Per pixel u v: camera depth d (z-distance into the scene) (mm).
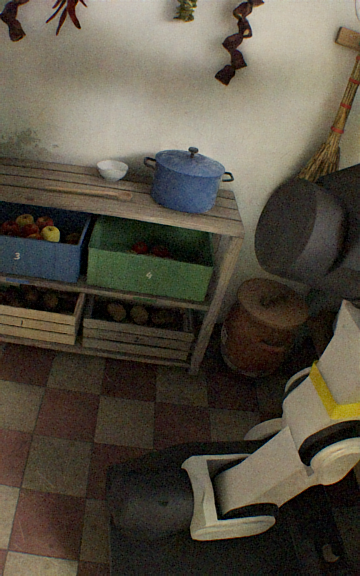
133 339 1473
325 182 454
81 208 1116
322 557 880
